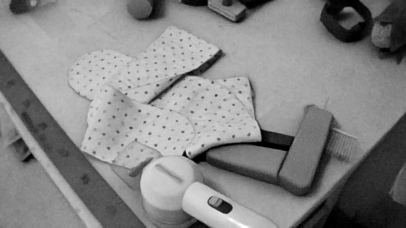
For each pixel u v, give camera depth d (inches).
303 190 18.75
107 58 24.04
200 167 20.07
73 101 22.34
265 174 19.08
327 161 20.29
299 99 22.54
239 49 24.69
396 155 36.54
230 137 19.60
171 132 20.95
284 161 19.35
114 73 23.36
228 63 24.01
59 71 23.63
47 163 20.06
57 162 20.10
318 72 23.72
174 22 26.05
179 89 22.29
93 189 19.29
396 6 24.26
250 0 26.52
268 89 22.92
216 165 19.82
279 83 23.18
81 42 25.03
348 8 27.29
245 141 19.79
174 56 23.99
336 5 25.50
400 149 35.78
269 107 22.20
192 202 16.62
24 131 21.15
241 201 19.05
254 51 24.61
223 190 19.37
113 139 20.57
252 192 19.31
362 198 43.61
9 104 22.21
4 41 25.24
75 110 21.98
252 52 24.56
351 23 26.37
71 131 21.19
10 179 52.78
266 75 23.51
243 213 15.89
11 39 25.33
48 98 22.46
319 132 20.20
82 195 19.10
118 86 22.67
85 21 26.18
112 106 20.98
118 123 20.97
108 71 23.45
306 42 25.16
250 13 26.65
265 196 19.20
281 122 21.64
